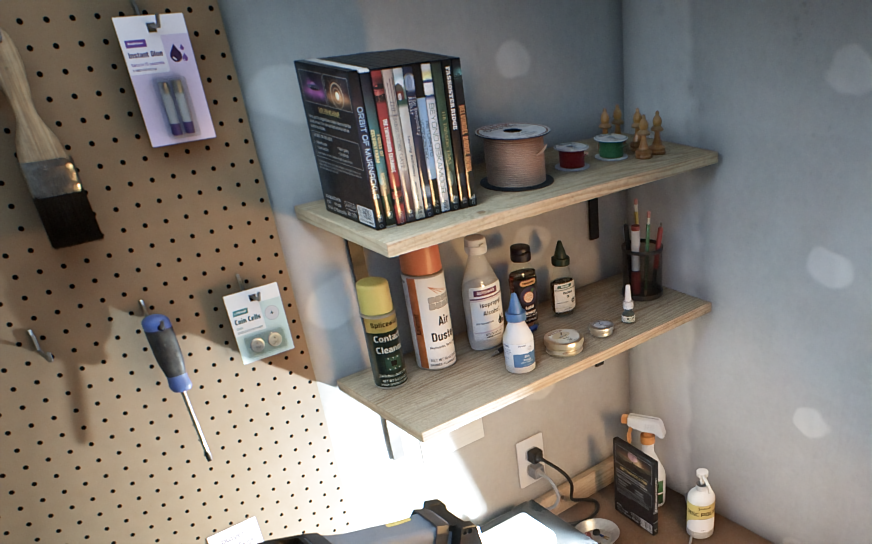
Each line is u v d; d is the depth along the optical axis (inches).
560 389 68.38
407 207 42.92
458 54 50.14
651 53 57.79
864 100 48.54
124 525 45.32
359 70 38.49
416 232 42.10
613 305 62.28
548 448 70.12
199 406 45.84
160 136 38.34
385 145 40.72
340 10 44.15
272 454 50.26
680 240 63.20
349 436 54.95
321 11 43.47
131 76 36.56
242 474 49.31
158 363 41.91
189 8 38.32
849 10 46.95
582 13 55.62
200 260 42.93
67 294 39.14
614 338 57.38
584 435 72.99
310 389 50.46
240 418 47.87
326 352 51.33
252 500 50.46
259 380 47.83
